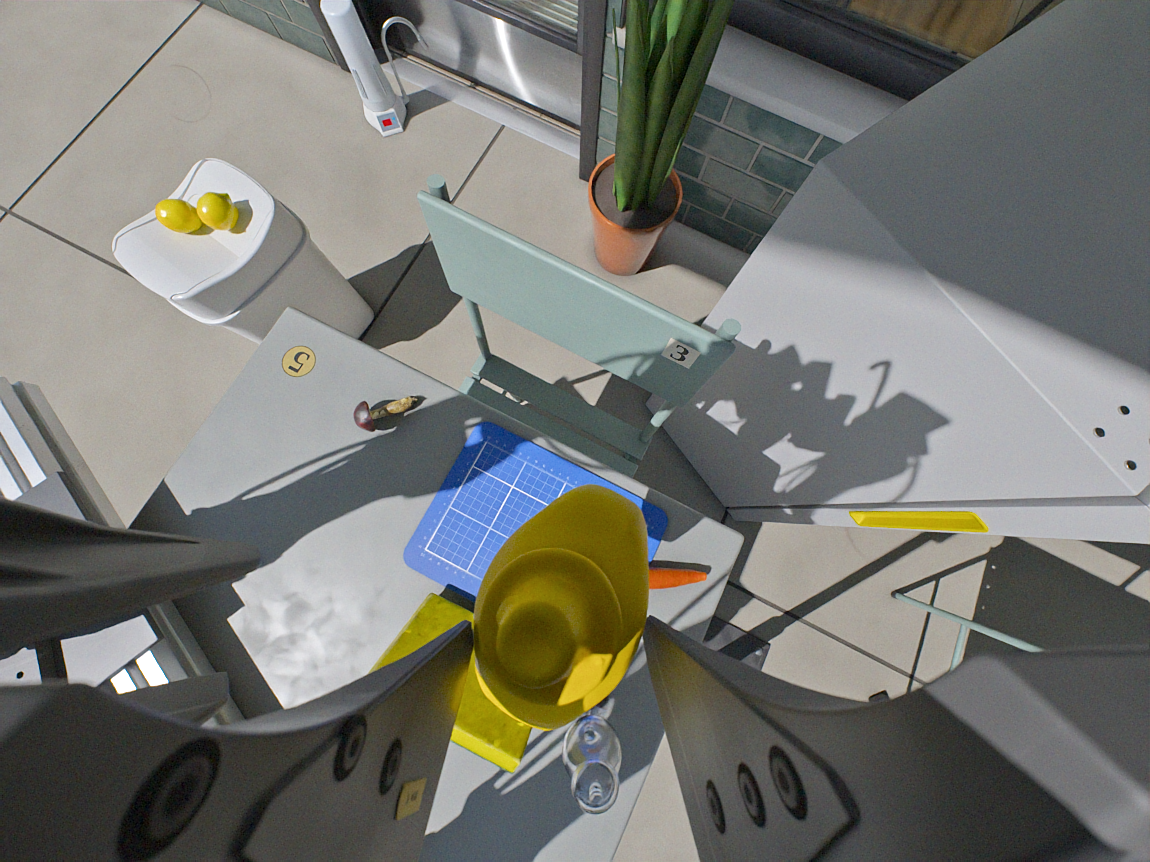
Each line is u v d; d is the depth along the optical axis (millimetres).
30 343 1186
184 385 1175
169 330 1206
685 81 722
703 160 1094
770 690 68
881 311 398
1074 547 1159
